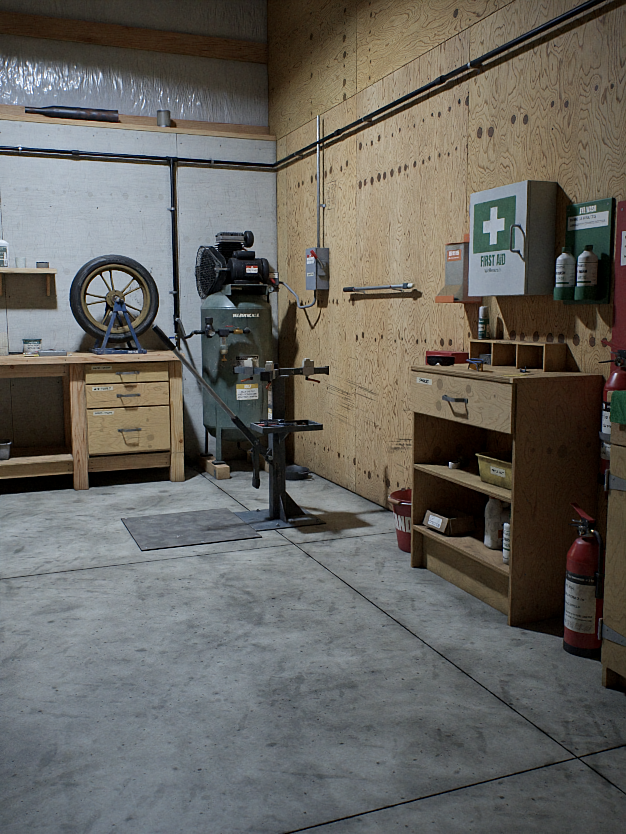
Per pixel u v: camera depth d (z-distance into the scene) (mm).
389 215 4478
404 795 1936
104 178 5675
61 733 2228
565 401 2938
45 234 5574
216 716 2318
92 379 5190
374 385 4767
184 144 5854
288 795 1938
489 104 3553
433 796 1932
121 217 5750
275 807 1892
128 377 5274
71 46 5666
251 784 1984
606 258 2923
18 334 5587
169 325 5972
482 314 3563
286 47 5801
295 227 5828
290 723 2277
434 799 1920
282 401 4406
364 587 3392
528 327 3382
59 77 5645
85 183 5632
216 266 5547
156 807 1894
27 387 5651
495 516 3224
